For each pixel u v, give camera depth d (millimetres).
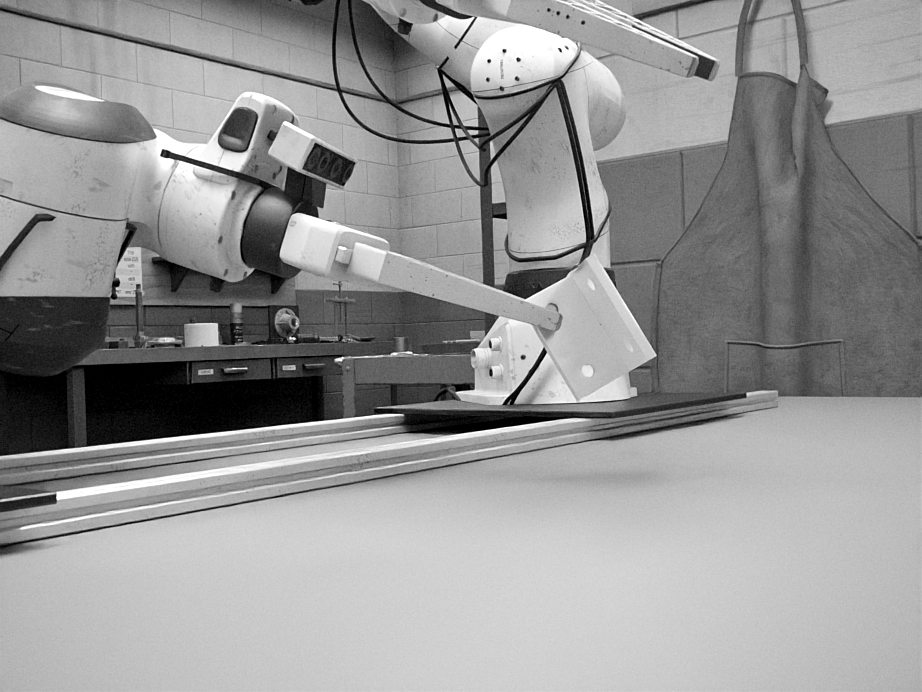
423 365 2187
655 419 1023
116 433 4950
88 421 4836
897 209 1658
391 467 712
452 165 6298
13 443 4548
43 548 488
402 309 6584
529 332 1063
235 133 688
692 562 411
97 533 524
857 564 398
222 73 5505
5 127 608
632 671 279
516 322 1071
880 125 1672
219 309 5449
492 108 1019
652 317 1905
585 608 346
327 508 581
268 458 861
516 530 494
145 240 712
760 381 1754
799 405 1280
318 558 443
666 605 346
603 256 1079
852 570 388
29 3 4660
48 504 489
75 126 614
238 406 5532
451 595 370
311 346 4924
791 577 380
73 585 407
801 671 274
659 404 986
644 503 561
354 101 6290
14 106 613
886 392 1654
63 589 400
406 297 6561
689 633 313
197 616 352
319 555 450
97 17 4928
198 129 5373
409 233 6533
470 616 341
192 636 328
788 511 521
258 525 532
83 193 623
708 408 1119
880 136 1672
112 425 4934
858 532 461
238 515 567
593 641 308
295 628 333
